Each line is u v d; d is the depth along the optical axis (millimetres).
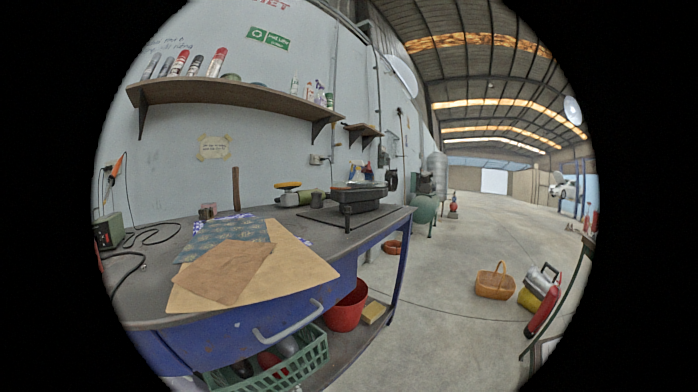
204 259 195
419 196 2478
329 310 636
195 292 117
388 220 525
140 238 163
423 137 3870
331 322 669
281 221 492
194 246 232
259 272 203
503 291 727
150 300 54
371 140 1465
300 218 537
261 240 318
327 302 292
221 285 151
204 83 308
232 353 119
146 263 106
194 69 268
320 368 446
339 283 318
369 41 1344
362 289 808
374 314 773
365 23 1197
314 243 332
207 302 113
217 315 119
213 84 343
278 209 681
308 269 228
